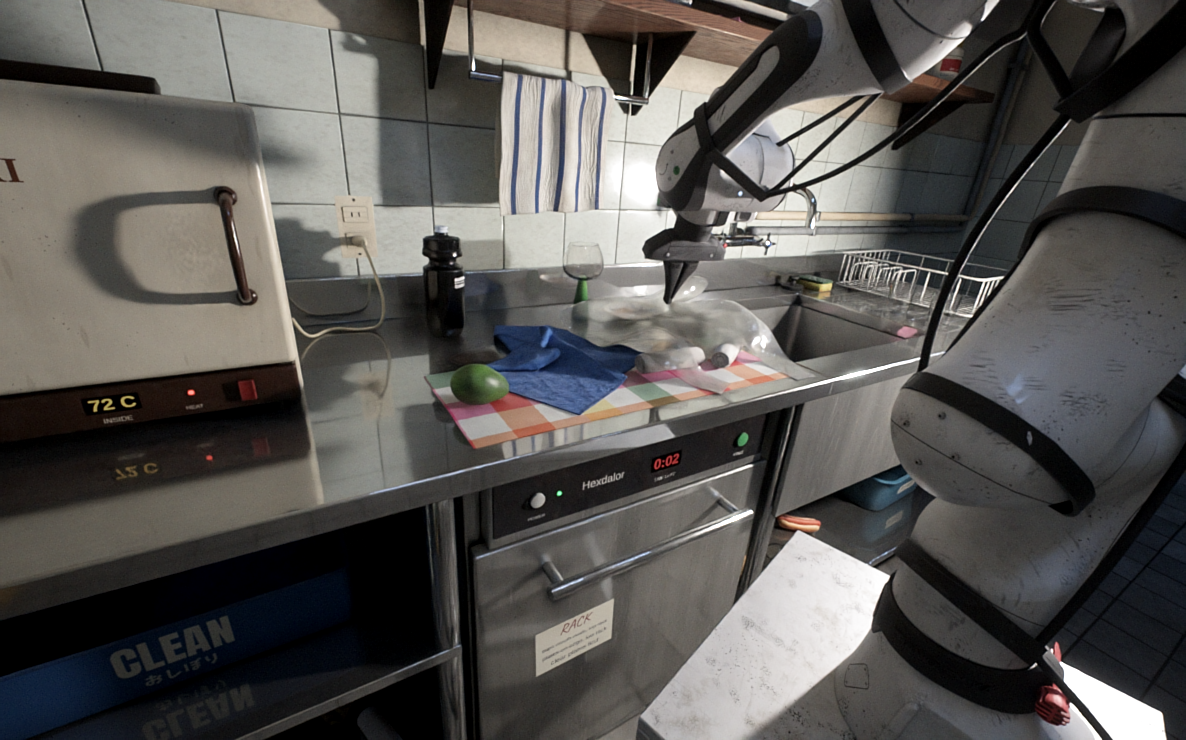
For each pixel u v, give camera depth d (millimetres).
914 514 1664
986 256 2138
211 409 617
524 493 686
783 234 1553
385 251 1016
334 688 646
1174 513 2105
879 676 464
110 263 515
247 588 775
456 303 940
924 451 331
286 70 834
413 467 569
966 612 383
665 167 623
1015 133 1996
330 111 885
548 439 646
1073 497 305
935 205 1991
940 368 336
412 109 948
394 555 862
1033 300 318
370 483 537
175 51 760
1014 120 1993
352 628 727
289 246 928
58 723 577
